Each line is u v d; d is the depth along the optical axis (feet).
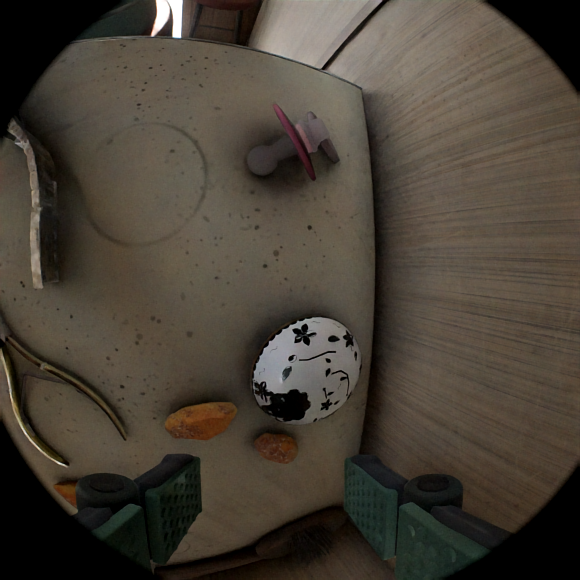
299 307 0.378
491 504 0.178
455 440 0.286
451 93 0.248
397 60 0.321
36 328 0.174
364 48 0.392
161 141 0.247
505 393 0.221
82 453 0.196
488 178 0.238
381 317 0.486
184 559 0.267
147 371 0.266
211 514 0.314
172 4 1.549
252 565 0.372
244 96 0.293
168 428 0.245
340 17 0.432
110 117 0.199
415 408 0.385
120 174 0.226
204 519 0.306
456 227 0.304
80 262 0.211
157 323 0.272
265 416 0.364
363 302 0.448
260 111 0.310
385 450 0.456
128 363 0.251
